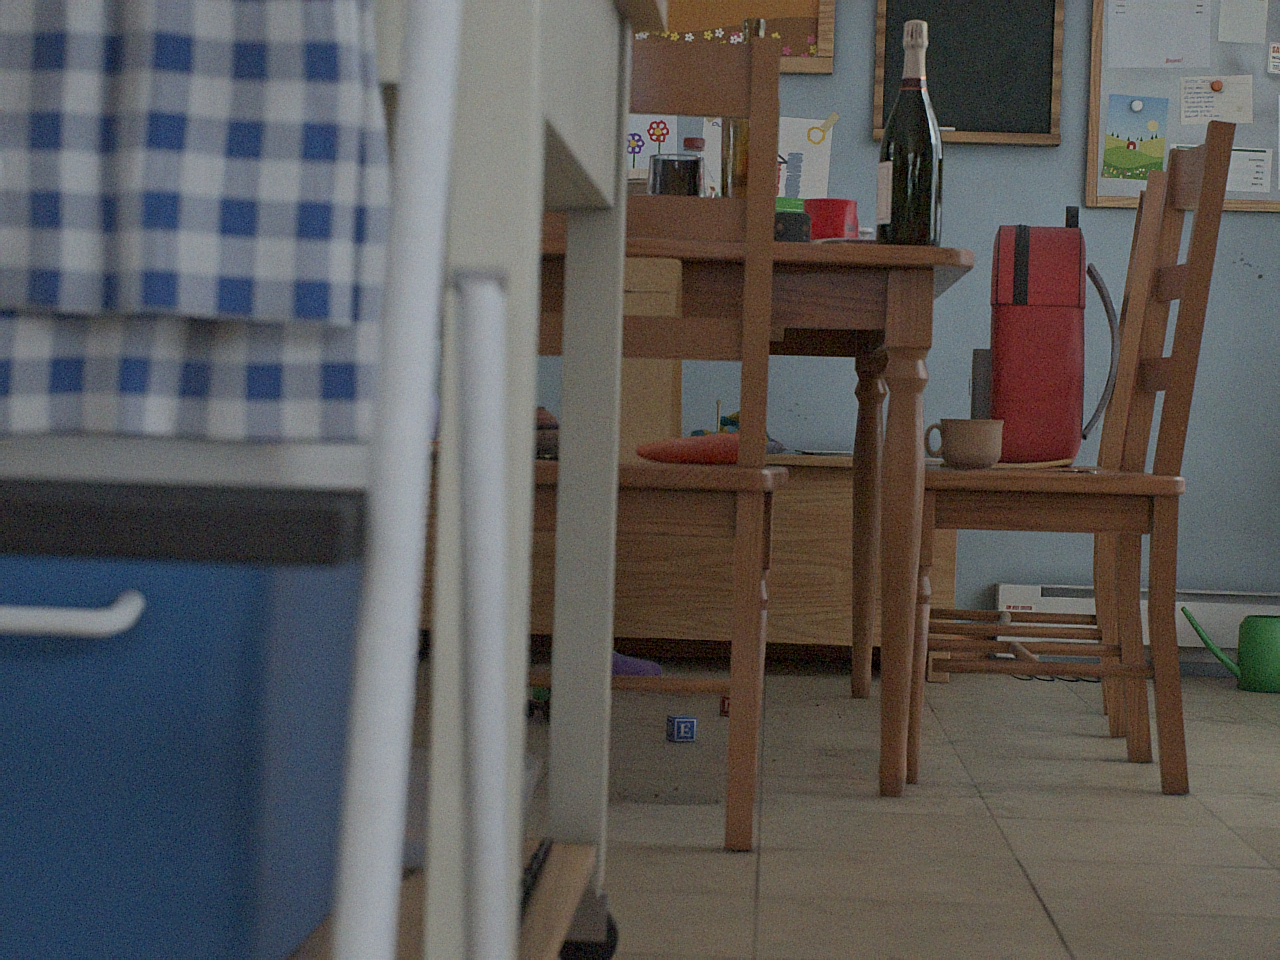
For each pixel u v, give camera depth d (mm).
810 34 5209
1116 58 5173
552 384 5261
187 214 1322
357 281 1348
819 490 4867
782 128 5224
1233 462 5186
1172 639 3413
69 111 1325
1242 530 5187
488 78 1383
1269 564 5186
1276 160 5159
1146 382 3722
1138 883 2723
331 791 1785
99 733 1518
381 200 1349
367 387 1347
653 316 2837
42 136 1328
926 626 3431
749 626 2860
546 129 1594
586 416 2166
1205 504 5191
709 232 2824
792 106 5222
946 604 4858
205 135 1325
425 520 4911
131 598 1500
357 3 1347
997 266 4124
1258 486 5184
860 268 3305
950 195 5208
